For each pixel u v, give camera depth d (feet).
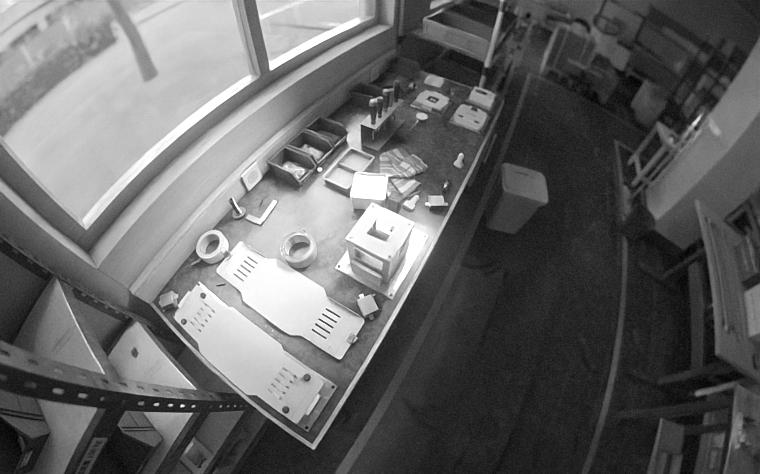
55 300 1.198
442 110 4.333
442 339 4.960
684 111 8.641
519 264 5.827
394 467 3.713
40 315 1.111
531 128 8.595
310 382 2.126
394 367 4.673
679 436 2.857
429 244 3.017
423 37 4.983
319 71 3.602
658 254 6.030
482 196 6.818
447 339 4.961
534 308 5.279
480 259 5.876
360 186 3.139
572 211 6.707
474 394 4.402
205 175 2.727
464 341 4.939
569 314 5.186
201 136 2.725
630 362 4.492
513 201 5.299
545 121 8.937
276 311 2.522
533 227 6.372
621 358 4.567
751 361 1.915
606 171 7.742
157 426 1.719
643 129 9.814
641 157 8.482
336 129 3.821
